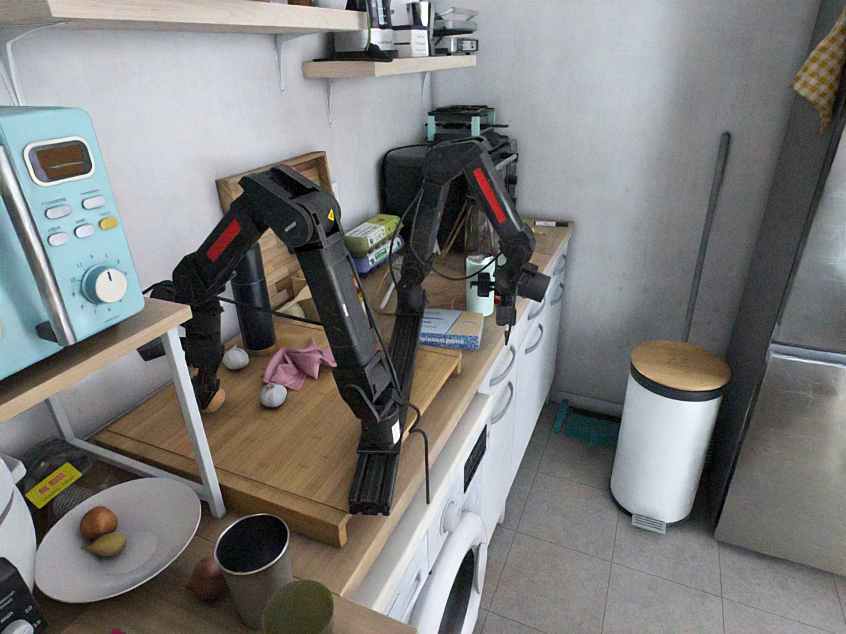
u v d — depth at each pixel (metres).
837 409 1.442
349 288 0.759
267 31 1.187
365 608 0.688
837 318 1.349
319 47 1.482
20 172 0.501
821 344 1.390
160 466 0.879
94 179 0.568
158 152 1.066
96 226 0.578
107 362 0.600
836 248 1.287
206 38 1.128
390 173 1.840
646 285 2.175
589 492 2.063
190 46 1.095
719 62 1.765
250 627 0.666
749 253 1.969
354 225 1.810
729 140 1.845
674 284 2.127
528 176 2.186
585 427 2.410
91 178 0.565
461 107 2.040
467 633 1.281
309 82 1.467
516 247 1.101
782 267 1.493
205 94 1.149
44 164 0.517
